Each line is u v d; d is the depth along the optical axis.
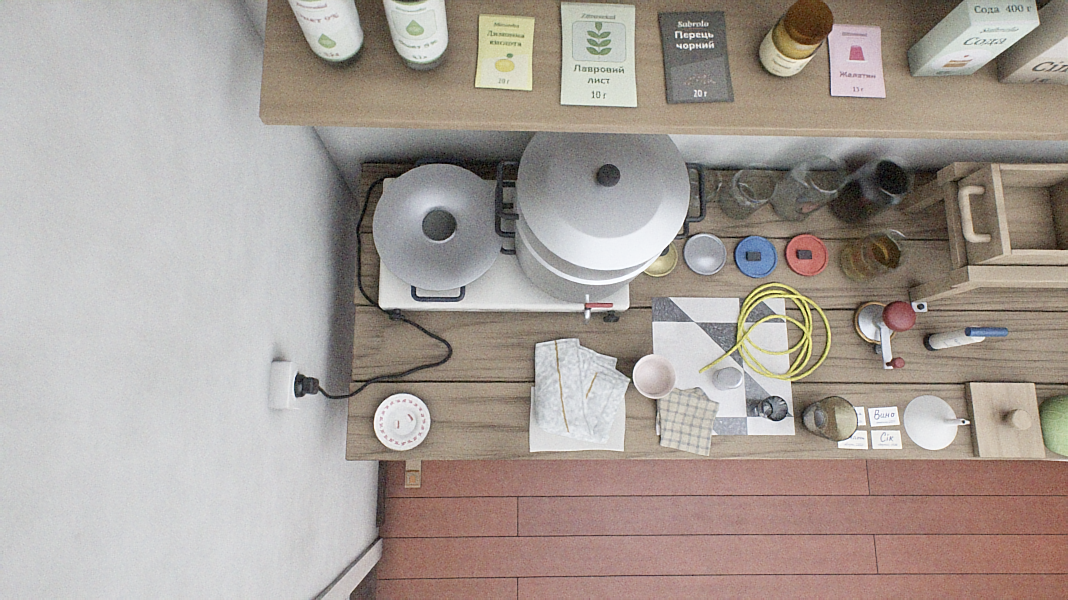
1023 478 2.257
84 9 0.574
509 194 1.381
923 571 2.181
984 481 2.248
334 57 0.801
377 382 1.356
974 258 1.249
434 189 1.265
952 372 1.424
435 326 1.383
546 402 1.324
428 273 1.233
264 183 1.021
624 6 0.869
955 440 1.397
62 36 0.545
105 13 0.604
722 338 1.410
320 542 1.382
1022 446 1.384
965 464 2.255
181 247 0.751
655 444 1.361
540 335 1.391
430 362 1.368
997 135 0.875
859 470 2.232
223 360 0.871
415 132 1.323
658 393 1.314
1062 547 2.220
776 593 2.143
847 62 0.870
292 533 1.185
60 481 0.547
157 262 0.698
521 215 1.078
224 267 0.871
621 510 2.165
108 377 0.612
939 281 1.354
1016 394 1.404
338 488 1.540
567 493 2.166
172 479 0.736
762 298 1.425
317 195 1.330
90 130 0.582
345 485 1.614
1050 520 2.235
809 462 2.228
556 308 1.347
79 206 0.567
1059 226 1.278
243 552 0.951
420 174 1.269
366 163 1.443
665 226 1.031
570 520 2.151
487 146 1.389
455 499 2.144
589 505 2.163
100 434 0.601
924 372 1.421
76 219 0.563
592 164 1.033
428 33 0.759
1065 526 2.234
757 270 1.436
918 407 1.391
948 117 0.868
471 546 2.119
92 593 0.593
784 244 1.459
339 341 1.533
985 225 1.223
